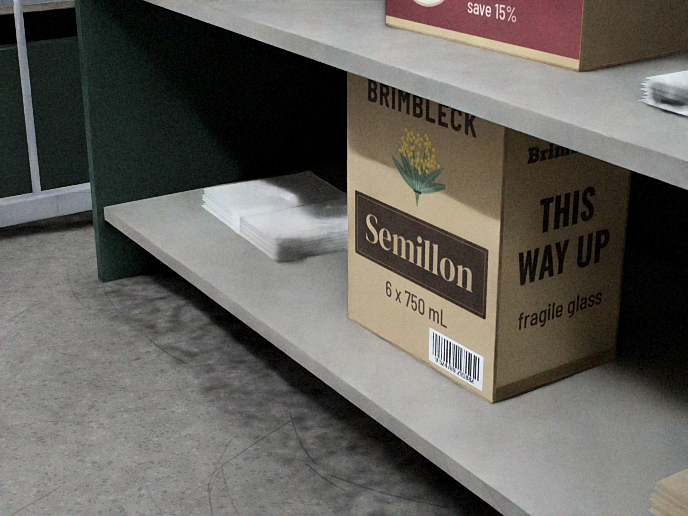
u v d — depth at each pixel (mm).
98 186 1784
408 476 1326
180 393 1508
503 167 1135
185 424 1435
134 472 1337
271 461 1357
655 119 909
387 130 1275
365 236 1354
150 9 1742
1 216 1973
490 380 1220
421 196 1250
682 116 916
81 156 2114
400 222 1291
